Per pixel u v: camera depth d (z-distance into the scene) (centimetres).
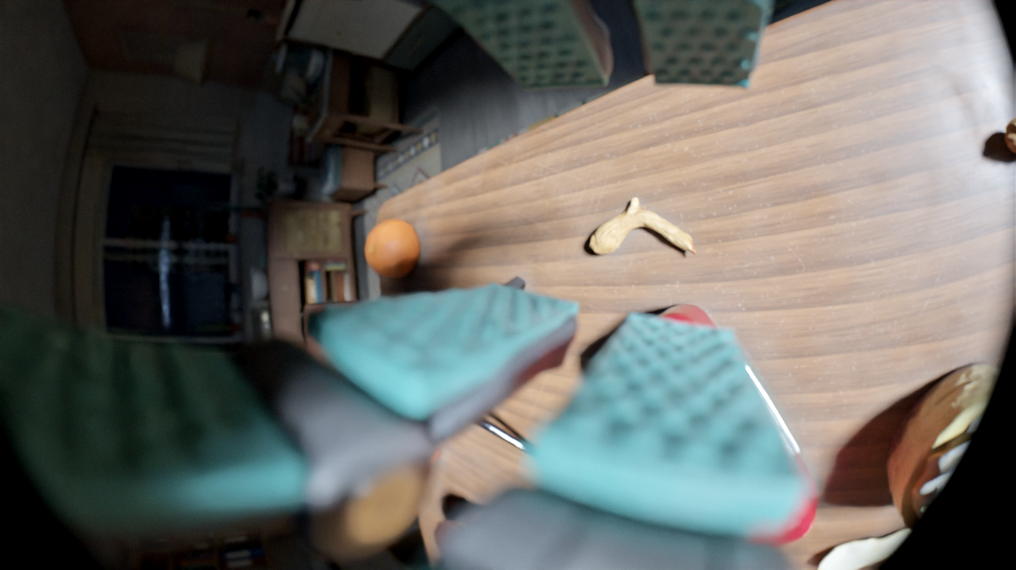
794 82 11.4
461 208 30.8
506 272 26.0
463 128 157.6
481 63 150.5
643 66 91.1
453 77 167.2
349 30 138.7
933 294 5.3
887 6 6.6
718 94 14.7
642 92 18.2
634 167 18.5
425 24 145.7
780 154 12.2
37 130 75.5
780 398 10.5
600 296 19.6
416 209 37.0
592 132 20.8
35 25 50.6
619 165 19.3
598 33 5.6
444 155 168.3
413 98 198.8
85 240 121.3
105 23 106.2
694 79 5.4
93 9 91.1
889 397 5.9
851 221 9.3
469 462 27.8
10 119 48.5
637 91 18.4
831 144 10.1
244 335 188.5
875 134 8.3
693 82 5.5
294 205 202.3
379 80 178.3
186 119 184.6
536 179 24.2
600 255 19.9
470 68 156.7
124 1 101.8
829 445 7.6
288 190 220.2
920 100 6.1
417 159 188.2
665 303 16.4
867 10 7.6
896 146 7.4
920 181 6.4
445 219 32.6
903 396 5.2
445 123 169.6
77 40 101.2
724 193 14.4
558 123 23.0
